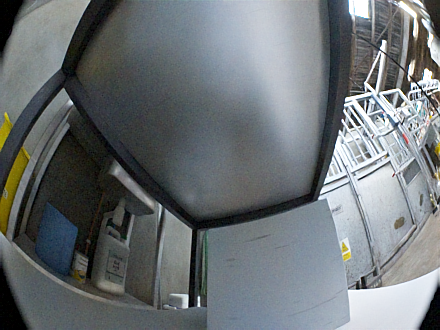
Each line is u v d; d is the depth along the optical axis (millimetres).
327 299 153
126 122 413
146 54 283
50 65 273
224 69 328
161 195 656
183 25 251
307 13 213
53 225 200
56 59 313
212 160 546
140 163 553
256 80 346
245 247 284
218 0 218
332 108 342
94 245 555
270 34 265
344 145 2162
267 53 296
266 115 417
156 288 559
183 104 390
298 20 230
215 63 317
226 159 544
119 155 450
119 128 426
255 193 712
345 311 118
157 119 417
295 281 204
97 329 86
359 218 804
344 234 825
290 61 303
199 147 501
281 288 208
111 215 652
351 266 656
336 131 384
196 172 593
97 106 352
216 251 302
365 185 898
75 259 275
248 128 450
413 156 527
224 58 309
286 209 762
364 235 706
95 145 601
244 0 217
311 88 345
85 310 109
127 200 697
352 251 713
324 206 253
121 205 658
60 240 213
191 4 221
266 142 489
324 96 355
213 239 321
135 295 719
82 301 131
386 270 393
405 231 383
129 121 412
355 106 1366
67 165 470
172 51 289
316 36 245
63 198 410
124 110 382
